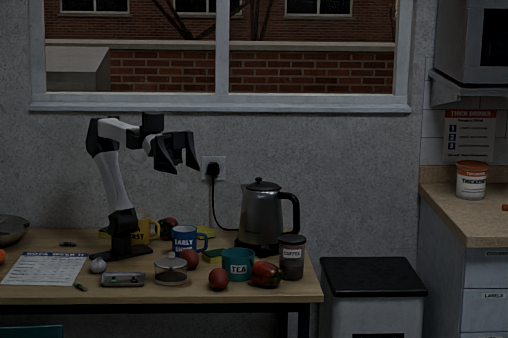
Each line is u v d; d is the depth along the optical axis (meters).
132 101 3.472
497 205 3.268
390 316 3.246
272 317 3.639
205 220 3.532
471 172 3.295
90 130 3.172
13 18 3.318
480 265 2.997
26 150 3.430
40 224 3.497
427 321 3.452
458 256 3.067
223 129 3.456
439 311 3.292
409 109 3.463
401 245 3.603
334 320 3.248
